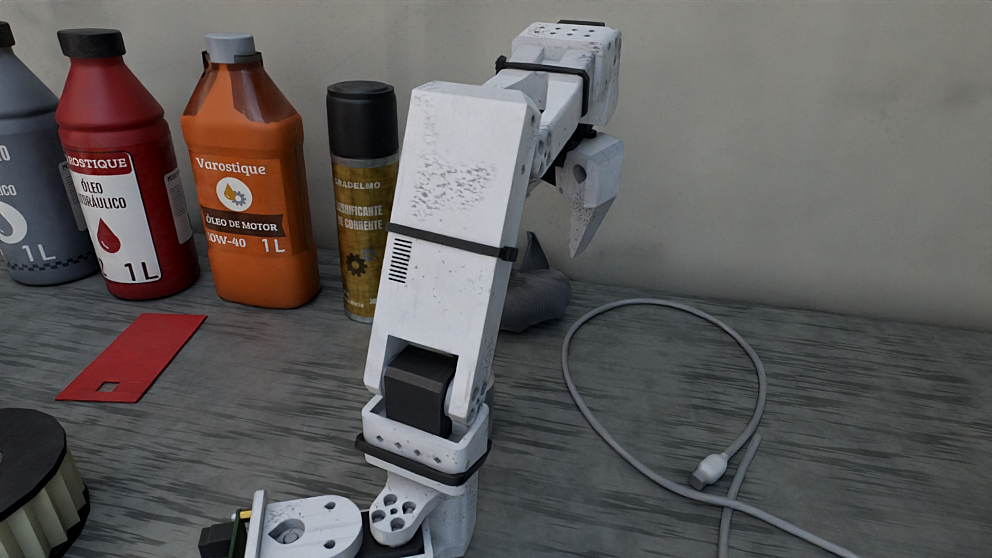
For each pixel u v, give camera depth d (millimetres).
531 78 316
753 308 583
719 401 454
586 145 389
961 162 507
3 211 533
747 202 559
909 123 501
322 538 251
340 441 403
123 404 430
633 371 484
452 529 291
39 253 556
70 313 535
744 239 576
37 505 306
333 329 525
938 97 488
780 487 380
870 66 488
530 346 511
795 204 551
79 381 447
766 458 402
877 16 471
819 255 568
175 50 610
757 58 502
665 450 406
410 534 258
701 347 519
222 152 482
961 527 358
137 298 552
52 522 315
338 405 435
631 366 490
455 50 551
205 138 479
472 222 239
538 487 373
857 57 487
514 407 440
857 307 584
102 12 608
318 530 254
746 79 511
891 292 571
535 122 242
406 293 252
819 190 541
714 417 437
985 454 414
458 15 536
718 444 413
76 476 347
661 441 413
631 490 373
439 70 563
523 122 228
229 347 496
